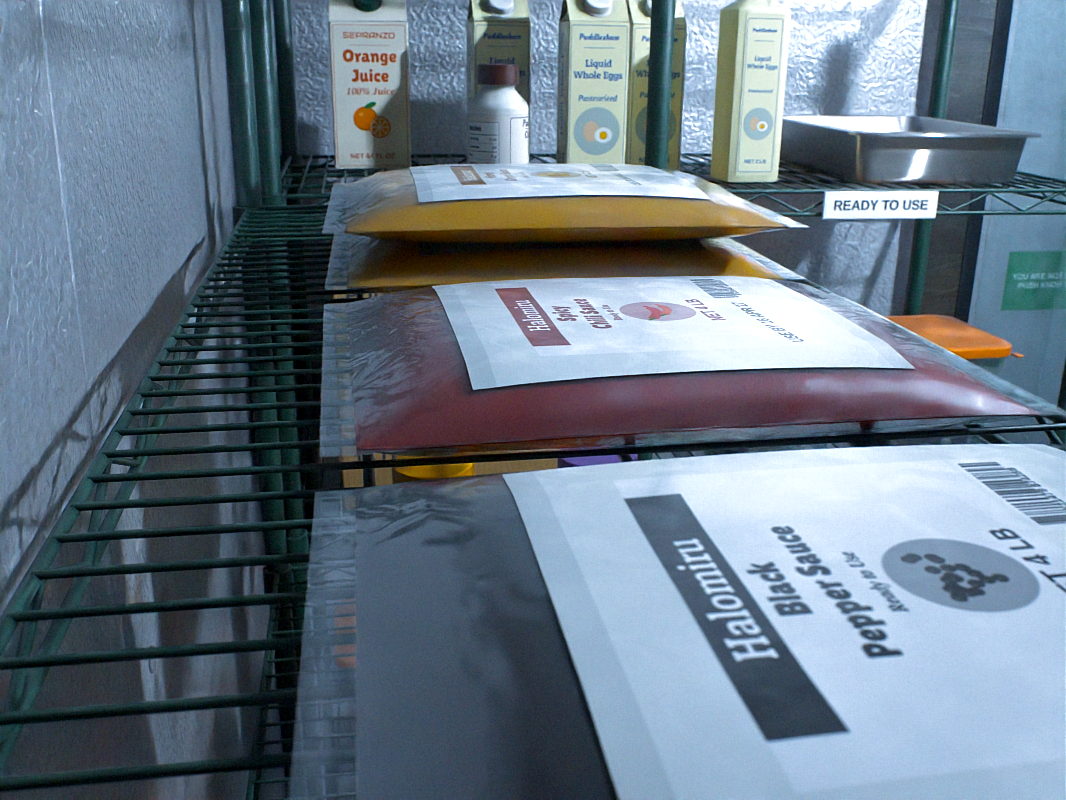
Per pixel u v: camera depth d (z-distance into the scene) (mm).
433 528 291
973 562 261
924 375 440
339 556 335
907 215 1251
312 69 1519
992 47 1690
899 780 182
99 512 400
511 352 433
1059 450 347
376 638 256
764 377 426
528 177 729
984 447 346
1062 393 1384
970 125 1417
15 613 296
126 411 461
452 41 1541
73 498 373
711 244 708
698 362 430
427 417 395
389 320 510
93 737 534
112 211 632
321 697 263
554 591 246
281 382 1181
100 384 586
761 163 1266
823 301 545
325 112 1542
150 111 765
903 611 238
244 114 1000
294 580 1265
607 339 455
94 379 573
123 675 606
